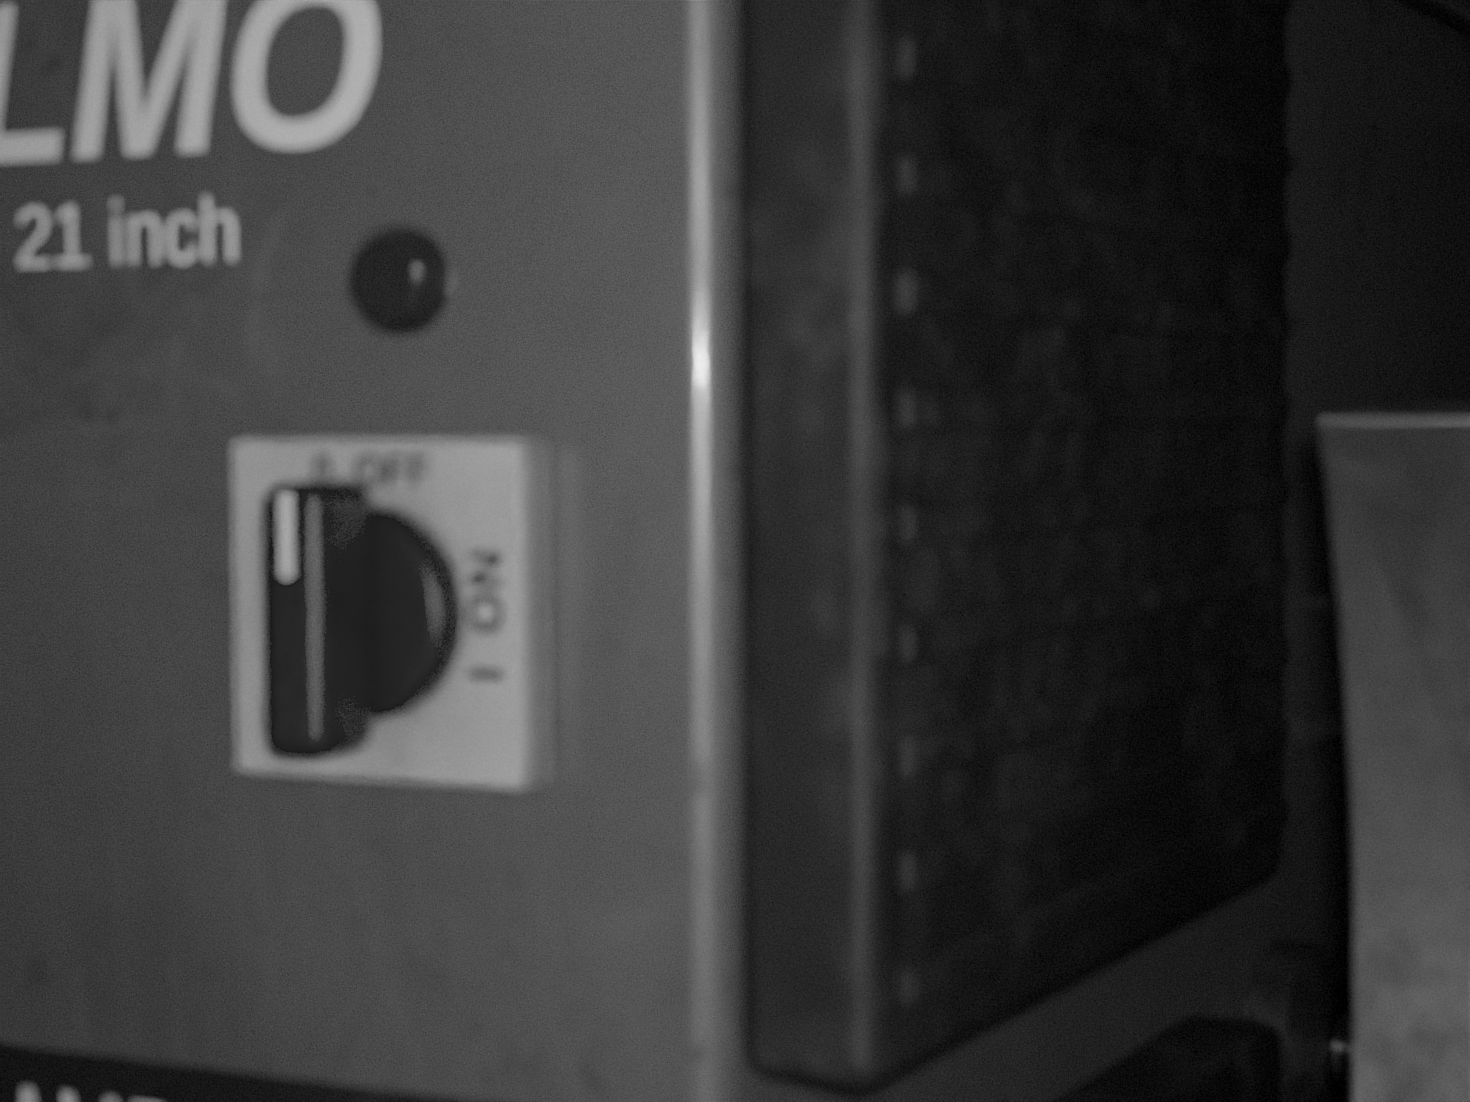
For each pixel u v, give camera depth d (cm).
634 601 54.9
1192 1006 81.4
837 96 53.1
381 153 57.0
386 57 56.9
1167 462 68.8
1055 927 61.4
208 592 59.4
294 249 58.0
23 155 61.0
